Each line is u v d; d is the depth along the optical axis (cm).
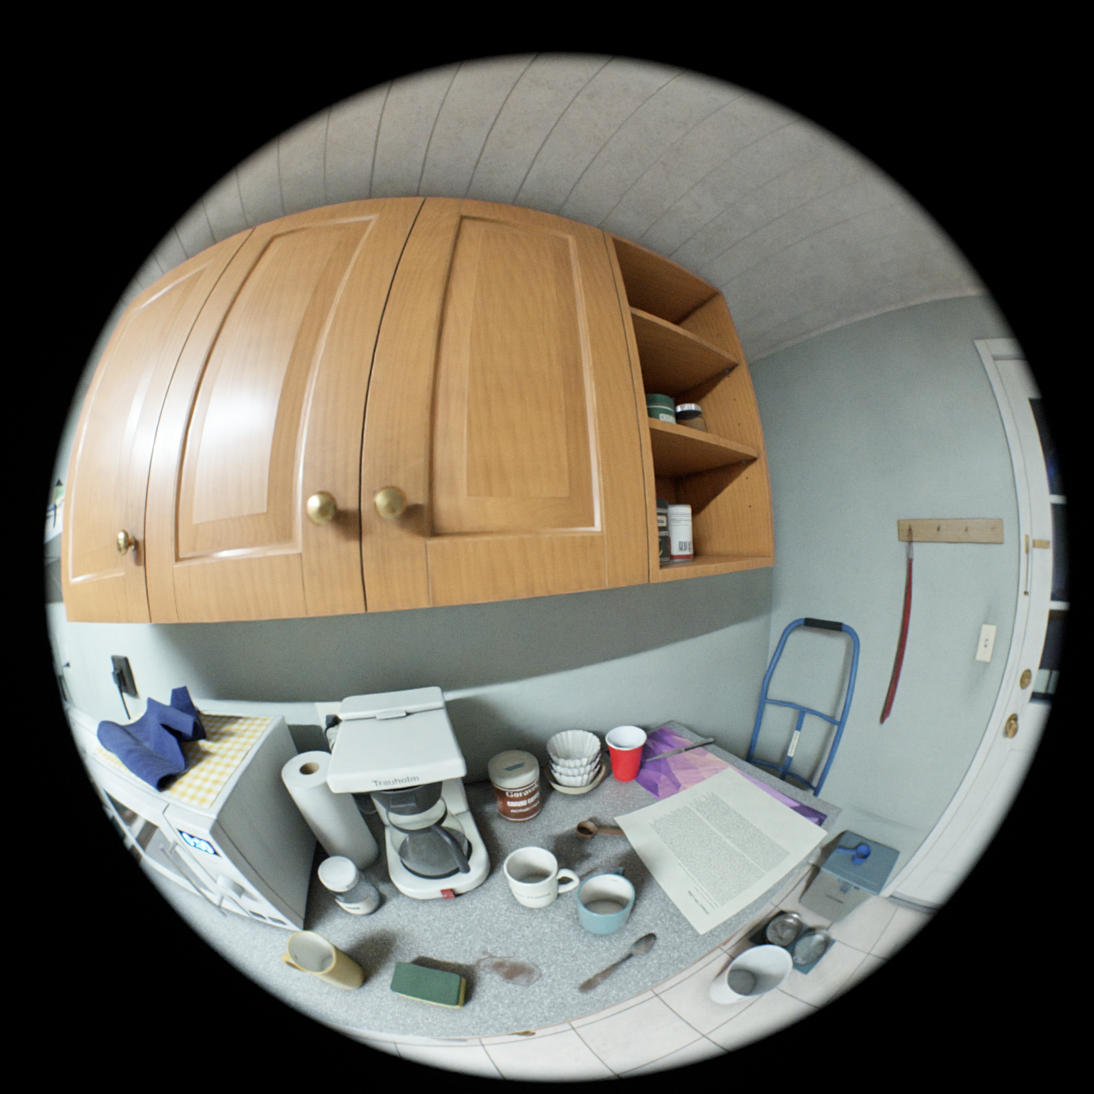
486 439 33.2
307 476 25.3
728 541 66.8
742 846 35.7
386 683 57.5
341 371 25.6
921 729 42.7
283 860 20.0
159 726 14.8
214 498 20.1
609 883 30.4
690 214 36.9
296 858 23.5
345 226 20.5
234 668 41.9
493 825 50.3
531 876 36.6
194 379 15.4
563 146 20.3
